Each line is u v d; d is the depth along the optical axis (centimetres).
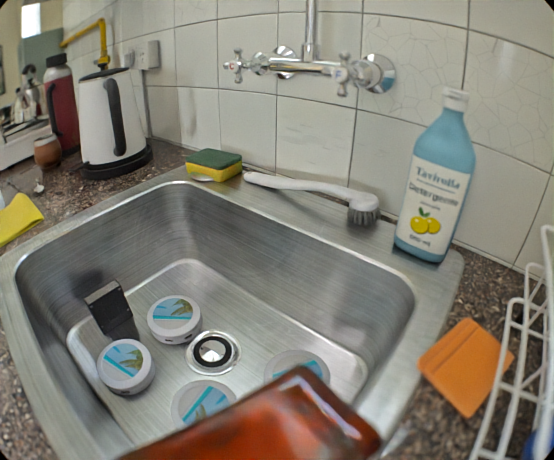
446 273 34.6
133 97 56.4
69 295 43.9
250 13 44.7
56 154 62.4
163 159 65.2
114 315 46.1
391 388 22.5
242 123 58.1
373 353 40.8
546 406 8.7
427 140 30.2
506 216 34.1
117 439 24.9
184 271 60.2
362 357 43.4
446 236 33.6
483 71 28.1
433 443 17.7
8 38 191.9
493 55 26.1
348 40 37.7
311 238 41.7
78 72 102.1
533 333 23.1
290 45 43.8
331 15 37.1
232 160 54.6
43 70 102.2
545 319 24.0
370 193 43.8
